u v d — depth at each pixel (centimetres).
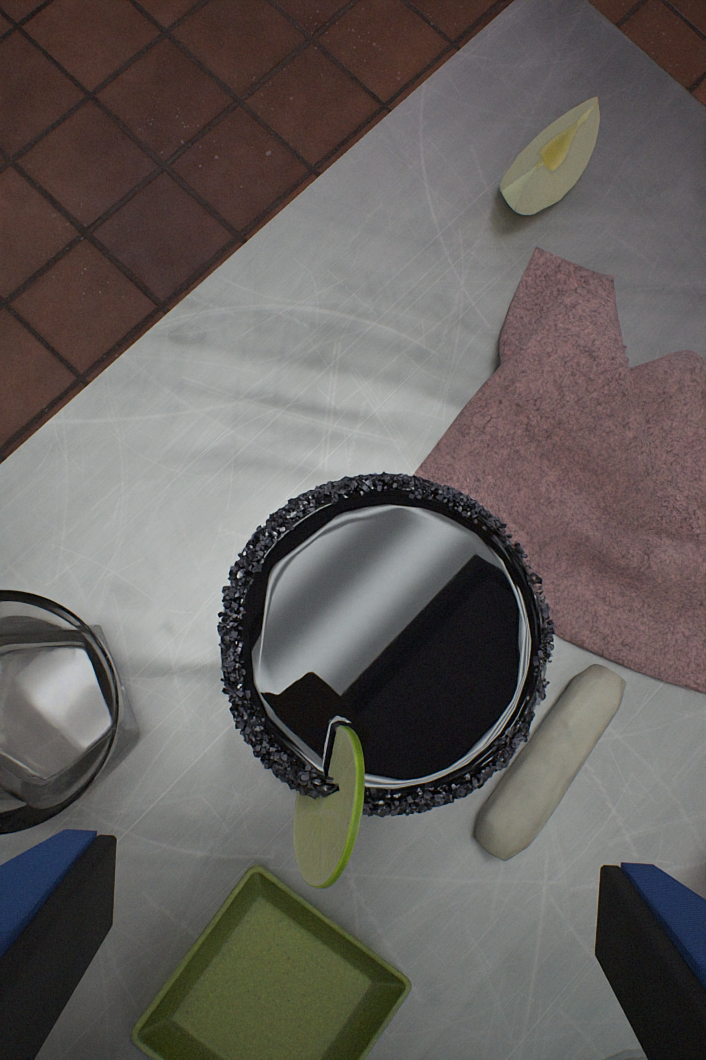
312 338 47.8
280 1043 41.5
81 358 139.0
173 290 142.0
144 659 44.4
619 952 8.5
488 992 43.2
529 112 51.1
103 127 145.5
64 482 45.5
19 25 147.2
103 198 143.5
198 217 144.3
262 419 46.9
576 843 44.6
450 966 43.2
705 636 46.4
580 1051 43.1
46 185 143.1
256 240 48.5
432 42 152.9
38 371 138.1
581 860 44.5
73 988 8.0
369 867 43.7
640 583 45.8
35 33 147.2
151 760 43.7
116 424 46.2
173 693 44.3
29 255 141.0
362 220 49.2
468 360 48.3
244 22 150.6
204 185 145.3
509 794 42.5
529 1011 43.2
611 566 45.6
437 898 43.7
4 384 137.3
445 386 48.0
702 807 45.4
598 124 48.8
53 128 144.8
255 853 43.3
